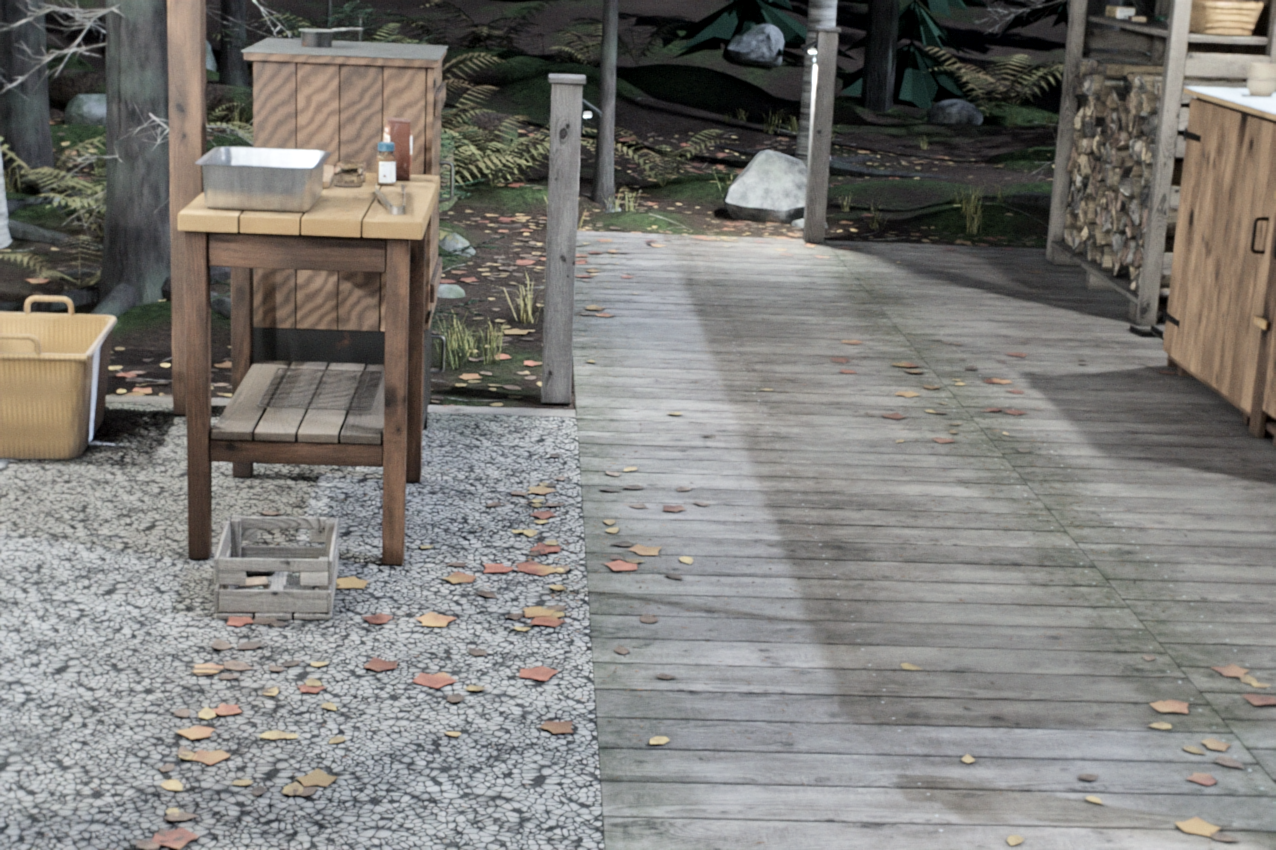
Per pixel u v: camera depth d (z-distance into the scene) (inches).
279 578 173.50
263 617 164.78
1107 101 333.05
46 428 206.14
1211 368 255.81
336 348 207.31
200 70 217.26
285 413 182.61
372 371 197.66
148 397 234.37
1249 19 297.79
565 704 150.34
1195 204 264.05
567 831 129.80
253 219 170.39
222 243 172.08
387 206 177.87
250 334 200.54
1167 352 273.63
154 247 274.46
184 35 216.18
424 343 208.51
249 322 200.15
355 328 206.88
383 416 183.09
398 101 201.32
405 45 215.27
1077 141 347.79
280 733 142.45
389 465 177.12
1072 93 350.97
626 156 473.74
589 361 262.62
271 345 206.96
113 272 274.98
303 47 206.10
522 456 216.88
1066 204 354.51
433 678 153.81
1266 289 237.53
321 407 185.33
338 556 176.20
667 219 378.48
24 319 221.45
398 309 173.70
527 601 172.06
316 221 170.64
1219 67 294.20
